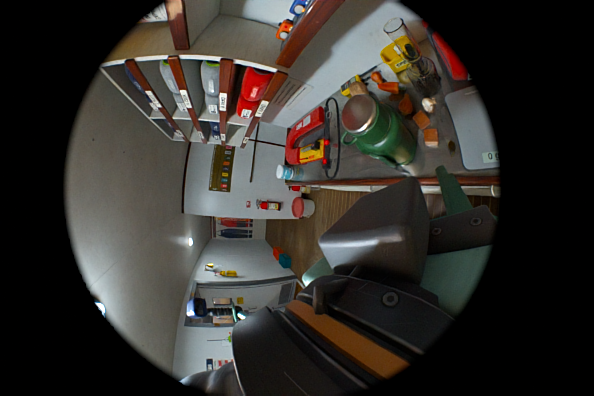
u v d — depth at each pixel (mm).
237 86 598
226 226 3827
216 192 1870
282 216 2285
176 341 506
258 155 2115
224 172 1899
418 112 227
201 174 1774
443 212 520
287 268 2640
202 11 111
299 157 921
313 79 548
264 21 234
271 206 2074
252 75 308
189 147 1676
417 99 231
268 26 250
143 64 149
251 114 556
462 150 127
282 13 201
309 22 130
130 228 472
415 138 255
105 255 221
